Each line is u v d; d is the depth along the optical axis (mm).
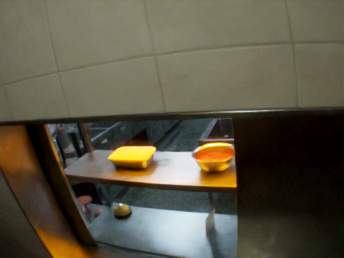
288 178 568
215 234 959
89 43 423
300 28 300
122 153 980
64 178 860
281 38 316
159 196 3192
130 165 936
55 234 872
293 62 323
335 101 319
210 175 815
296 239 625
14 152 751
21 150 779
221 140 2512
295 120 514
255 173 595
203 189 768
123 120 454
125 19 384
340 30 278
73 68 455
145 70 408
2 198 798
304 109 338
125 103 444
